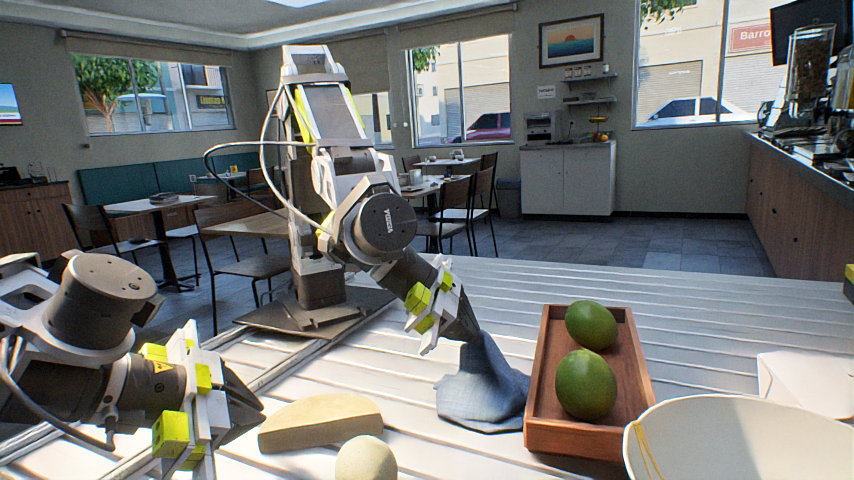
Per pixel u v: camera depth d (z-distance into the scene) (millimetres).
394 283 558
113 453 572
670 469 406
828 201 2107
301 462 528
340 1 5936
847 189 1538
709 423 421
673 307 872
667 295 924
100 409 390
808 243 2407
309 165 790
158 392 417
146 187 6425
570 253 4393
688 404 420
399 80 6715
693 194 5344
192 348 486
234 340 841
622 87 5429
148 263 5145
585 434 459
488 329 826
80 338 356
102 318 357
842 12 3625
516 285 1032
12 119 5161
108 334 366
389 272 561
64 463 559
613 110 5525
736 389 607
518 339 784
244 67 7807
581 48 5523
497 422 563
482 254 4566
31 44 5332
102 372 393
